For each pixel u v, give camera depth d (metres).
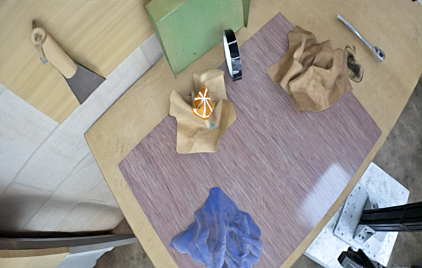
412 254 1.243
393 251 1.272
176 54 0.606
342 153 0.594
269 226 0.562
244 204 0.581
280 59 0.674
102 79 0.514
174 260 0.556
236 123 0.635
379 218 0.771
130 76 0.668
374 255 0.881
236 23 0.658
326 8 0.720
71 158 0.694
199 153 0.621
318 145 0.605
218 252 0.517
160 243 0.572
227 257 0.525
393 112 0.614
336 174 0.581
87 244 0.748
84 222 1.068
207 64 0.690
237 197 0.586
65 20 0.384
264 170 0.599
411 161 1.414
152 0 0.472
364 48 0.674
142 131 0.651
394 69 0.649
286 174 0.592
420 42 0.670
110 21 0.467
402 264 1.237
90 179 0.863
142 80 0.692
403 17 0.700
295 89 0.598
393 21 0.697
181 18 0.543
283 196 0.579
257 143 0.618
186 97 0.654
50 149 0.594
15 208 0.605
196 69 0.688
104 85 0.611
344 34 0.691
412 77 0.638
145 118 0.660
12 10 0.288
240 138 0.624
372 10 0.712
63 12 0.370
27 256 0.441
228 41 0.569
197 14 0.562
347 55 0.670
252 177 0.597
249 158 0.609
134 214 0.594
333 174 0.582
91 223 1.140
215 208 0.570
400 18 0.700
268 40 0.695
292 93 0.590
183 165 0.616
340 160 0.590
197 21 0.576
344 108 0.625
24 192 0.602
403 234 1.292
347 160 0.588
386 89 0.634
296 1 0.732
